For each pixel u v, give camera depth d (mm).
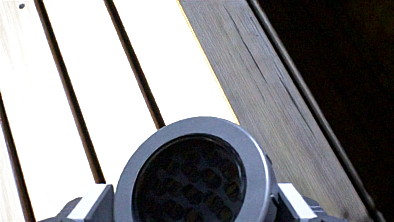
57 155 491
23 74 532
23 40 549
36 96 520
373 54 873
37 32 552
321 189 742
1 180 487
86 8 557
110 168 479
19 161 493
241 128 150
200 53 519
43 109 513
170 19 540
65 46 540
